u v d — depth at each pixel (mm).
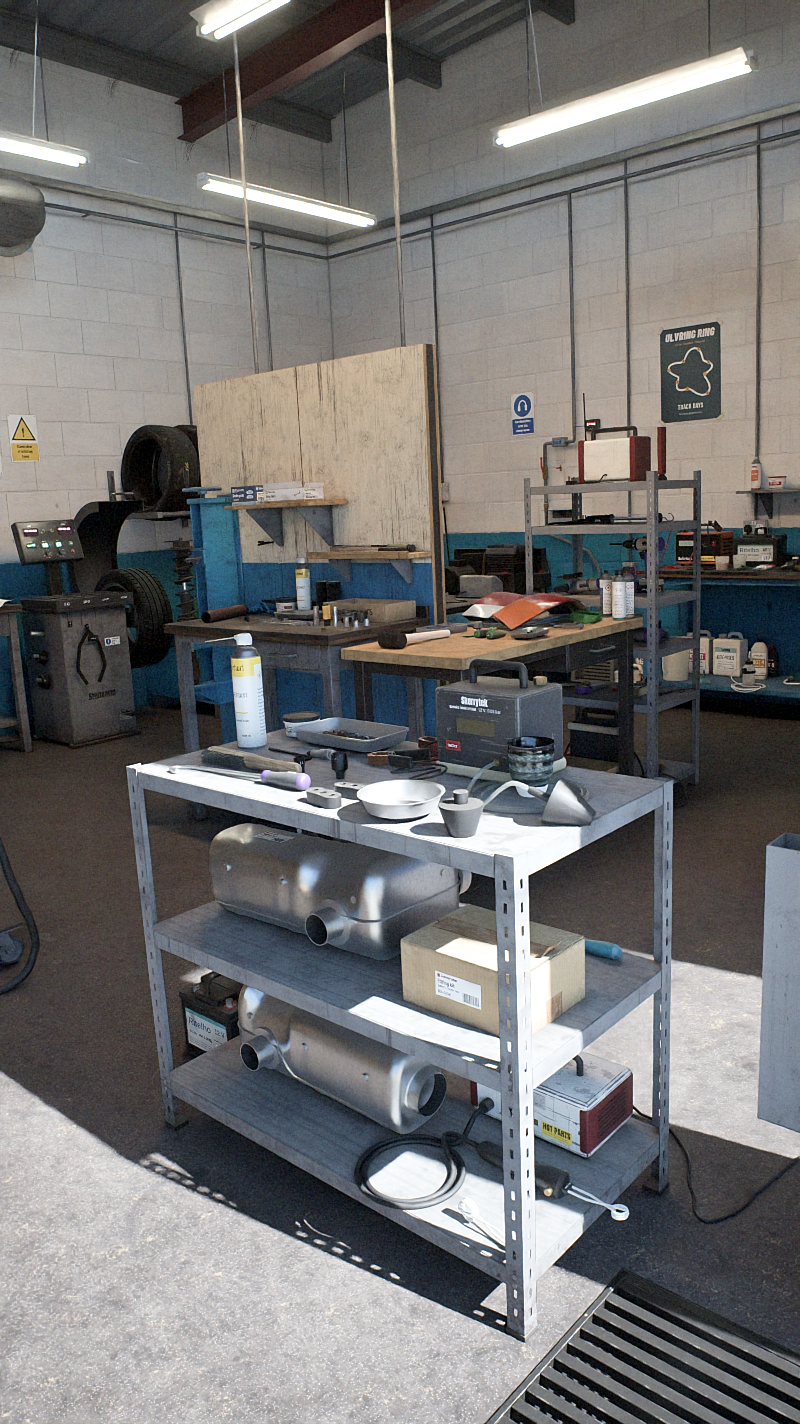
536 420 7334
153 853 4201
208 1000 2518
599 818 1666
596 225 6744
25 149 5412
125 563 7222
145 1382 1605
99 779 5437
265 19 6159
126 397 7092
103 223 6817
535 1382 1575
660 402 6680
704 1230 1890
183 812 4762
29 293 6478
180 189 7243
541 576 7086
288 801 1843
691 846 3977
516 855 1507
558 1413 1523
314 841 2115
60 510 6802
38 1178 2134
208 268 7499
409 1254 1870
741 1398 1534
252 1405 1555
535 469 7419
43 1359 1656
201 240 7428
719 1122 2220
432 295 7740
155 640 6469
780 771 4962
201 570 4964
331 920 1951
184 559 4788
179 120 7173
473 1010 1720
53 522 6439
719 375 6380
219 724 6709
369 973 1945
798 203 5872
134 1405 1561
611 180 6527
